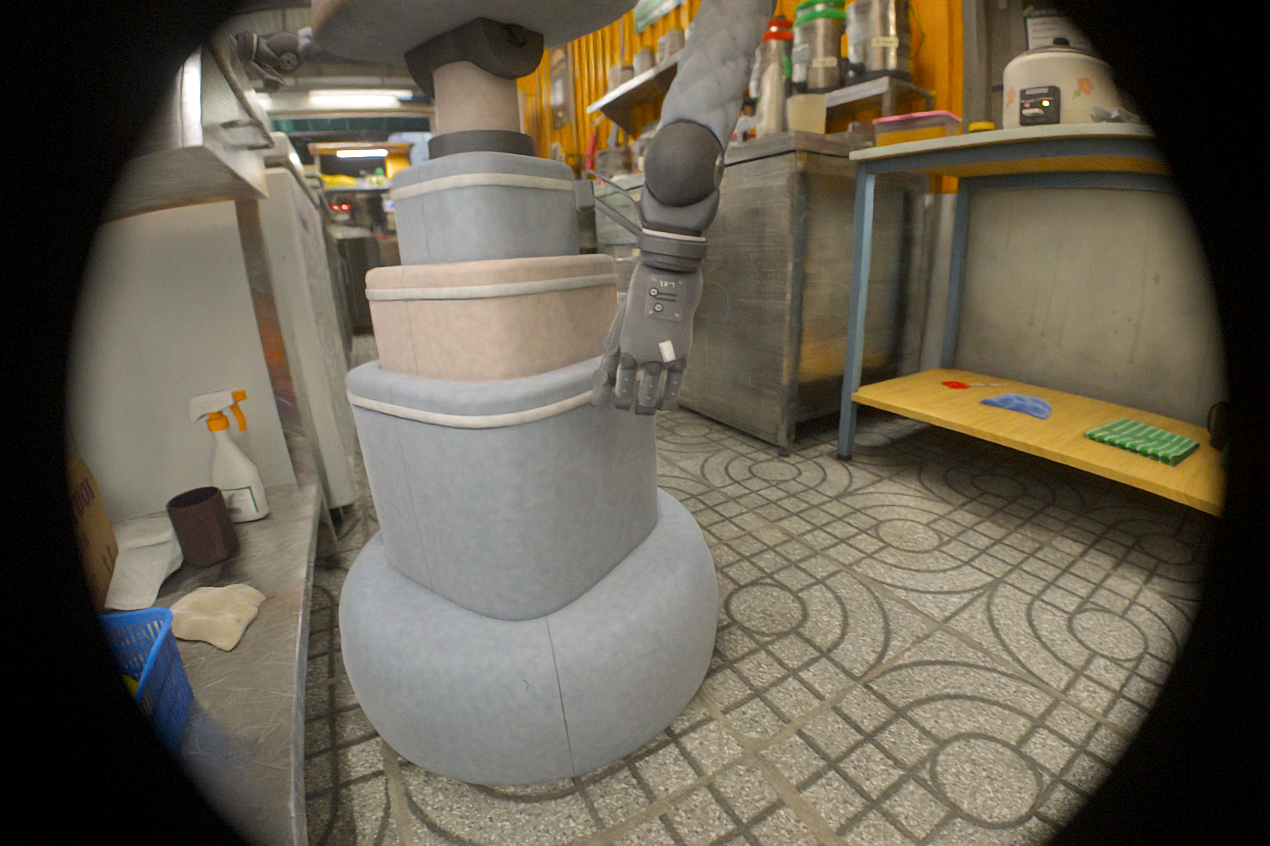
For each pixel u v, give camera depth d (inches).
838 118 69.75
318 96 204.48
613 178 87.41
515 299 20.33
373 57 21.72
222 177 22.74
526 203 21.67
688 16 90.96
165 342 33.90
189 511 25.04
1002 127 51.13
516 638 21.60
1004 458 53.71
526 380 20.78
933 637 29.52
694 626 25.24
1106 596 30.92
